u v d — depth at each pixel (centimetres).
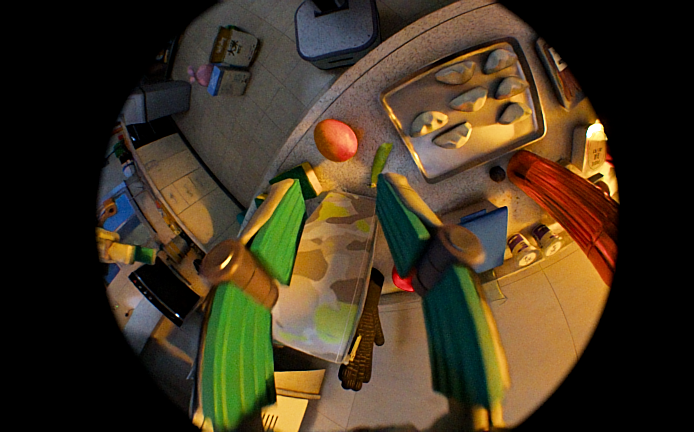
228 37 29.3
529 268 23.6
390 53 12.7
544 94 7.3
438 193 24.7
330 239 18.4
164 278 75.8
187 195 106.9
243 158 122.5
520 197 19.5
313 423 21.9
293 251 5.5
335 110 19.7
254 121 95.9
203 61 51.0
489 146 16.7
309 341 11.8
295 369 47.5
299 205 6.5
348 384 19.5
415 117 17.8
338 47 41.8
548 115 8.9
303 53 44.6
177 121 97.2
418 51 11.5
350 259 16.5
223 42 30.1
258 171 129.5
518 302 21.2
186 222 100.1
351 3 24.2
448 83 12.6
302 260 15.5
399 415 17.6
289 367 50.1
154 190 71.5
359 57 49.2
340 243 18.1
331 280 14.1
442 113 16.3
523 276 23.9
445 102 15.1
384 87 14.8
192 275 115.8
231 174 140.0
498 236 20.2
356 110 19.2
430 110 16.5
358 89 17.0
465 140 15.9
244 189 150.6
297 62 63.3
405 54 12.3
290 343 12.6
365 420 19.4
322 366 43.1
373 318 33.3
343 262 16.0
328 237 18.6
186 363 56.6
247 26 37.6
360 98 17.9
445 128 17.5
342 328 11.6
